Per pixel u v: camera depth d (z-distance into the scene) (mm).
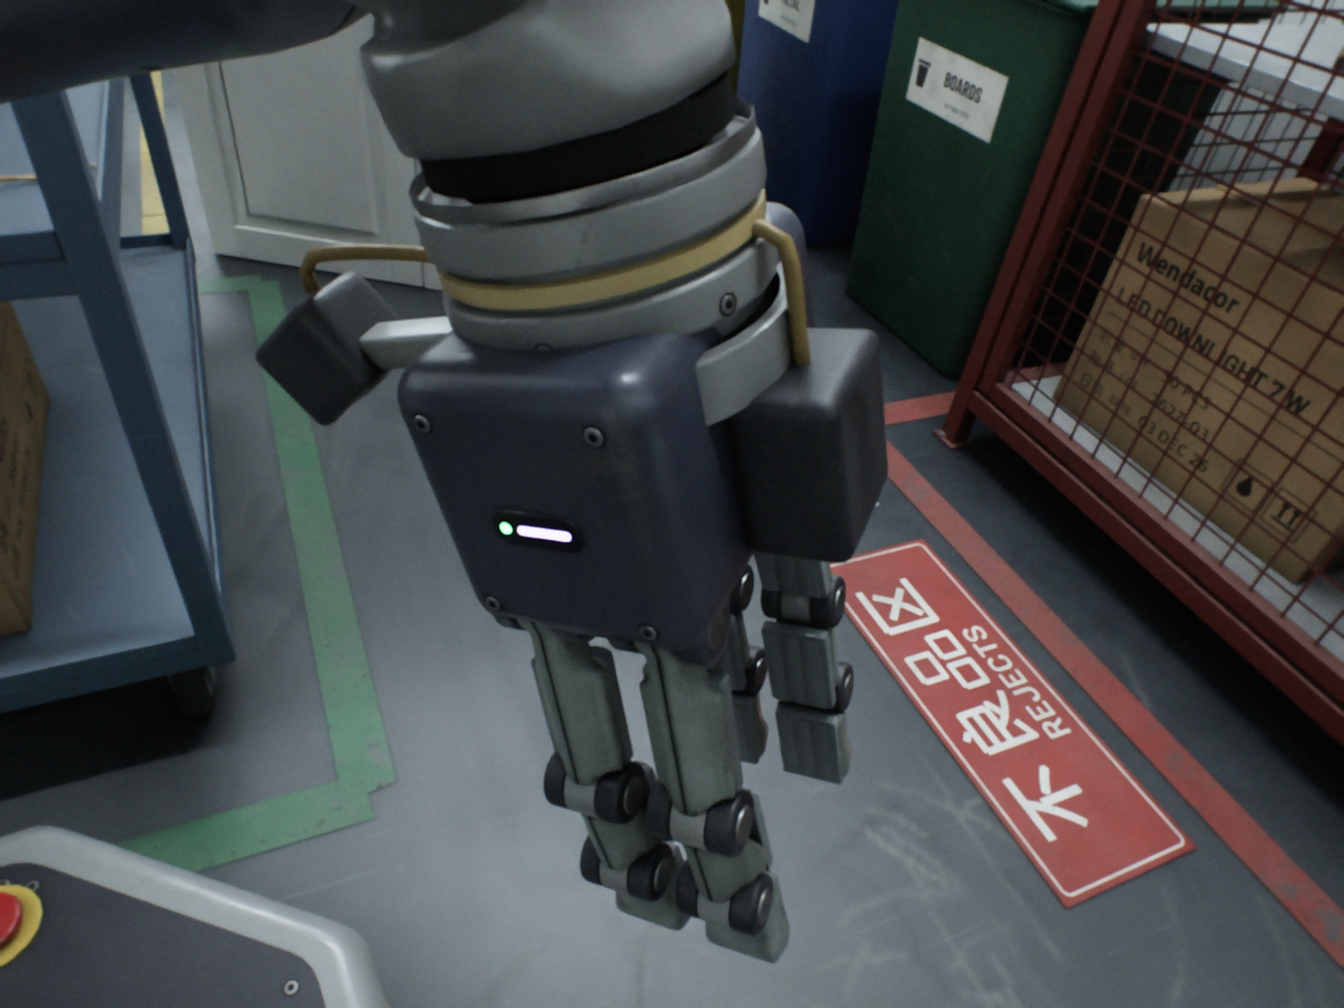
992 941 786
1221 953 797
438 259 155
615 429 140
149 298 1182
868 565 1135
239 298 1481
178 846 780
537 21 120
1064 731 966
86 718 866
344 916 749
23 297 539
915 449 1339
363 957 489
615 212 138
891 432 1367
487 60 122
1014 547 1191
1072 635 1077
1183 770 942
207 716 881
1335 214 1118
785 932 238
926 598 1101
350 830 807
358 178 1452
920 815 874
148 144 1191
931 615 1079
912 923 791
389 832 809
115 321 566
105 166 606
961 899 813
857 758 917
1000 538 1203
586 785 212
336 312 203
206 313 1437
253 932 485
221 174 1485
